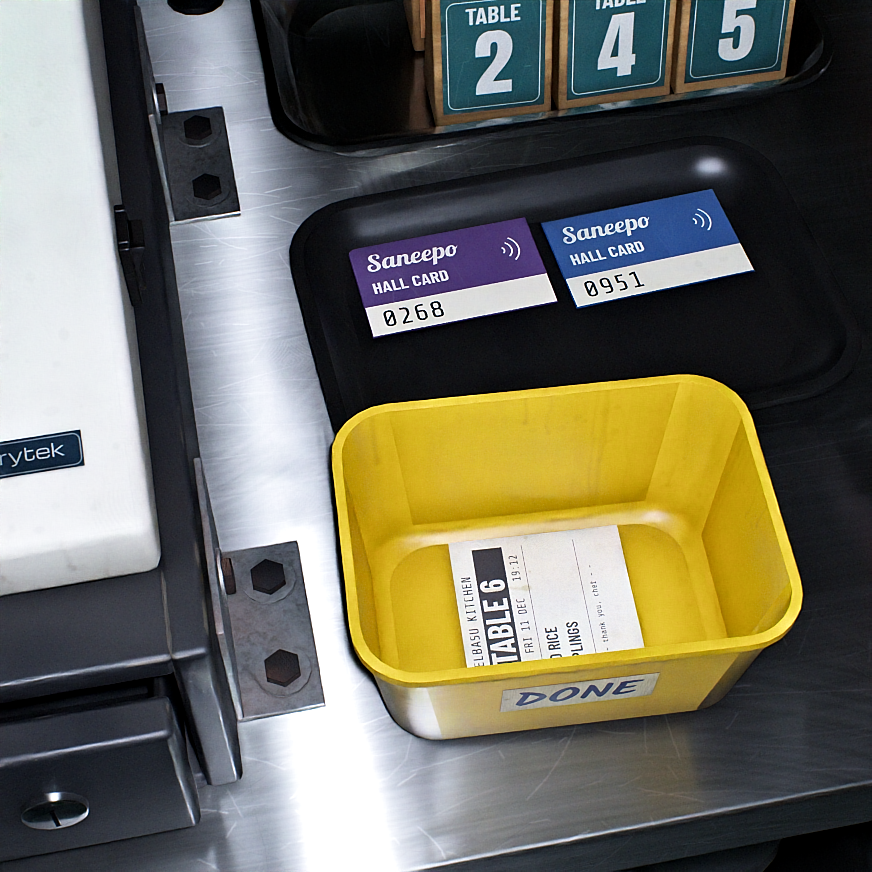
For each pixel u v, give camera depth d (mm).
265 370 693
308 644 610
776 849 1019
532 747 588
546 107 777
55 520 487
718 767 584
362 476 601
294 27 820
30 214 522
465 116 773
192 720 529
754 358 693
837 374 668
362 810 574
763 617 570
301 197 754
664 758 586
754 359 692
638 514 646
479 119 775
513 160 769
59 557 490
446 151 772
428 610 622
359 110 788
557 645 608
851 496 654
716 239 731
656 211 741
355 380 682
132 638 497
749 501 579
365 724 594
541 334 701
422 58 810
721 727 593
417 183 759
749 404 659
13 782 497
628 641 609
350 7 833
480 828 570
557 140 777
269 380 690
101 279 515
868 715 596
